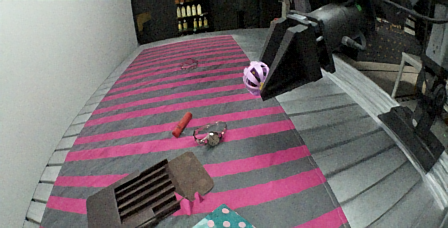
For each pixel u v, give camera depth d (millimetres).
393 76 2916
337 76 512
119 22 782
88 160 295
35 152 229
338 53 3832
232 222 206
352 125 353
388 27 3210
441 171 175
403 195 194
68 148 325
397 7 133
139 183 252
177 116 407
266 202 237
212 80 545
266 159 299
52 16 274
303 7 637
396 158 259
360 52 3310
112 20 699
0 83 104
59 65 346
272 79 234
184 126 363
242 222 210
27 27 174
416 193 185
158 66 690
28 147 204
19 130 176
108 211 197
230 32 1113
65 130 374
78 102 456
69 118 400
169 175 273
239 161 299
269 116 392
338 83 498
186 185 261
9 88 139
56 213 182
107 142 341
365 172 252
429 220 133
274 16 3283
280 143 327
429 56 187
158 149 325
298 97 452
